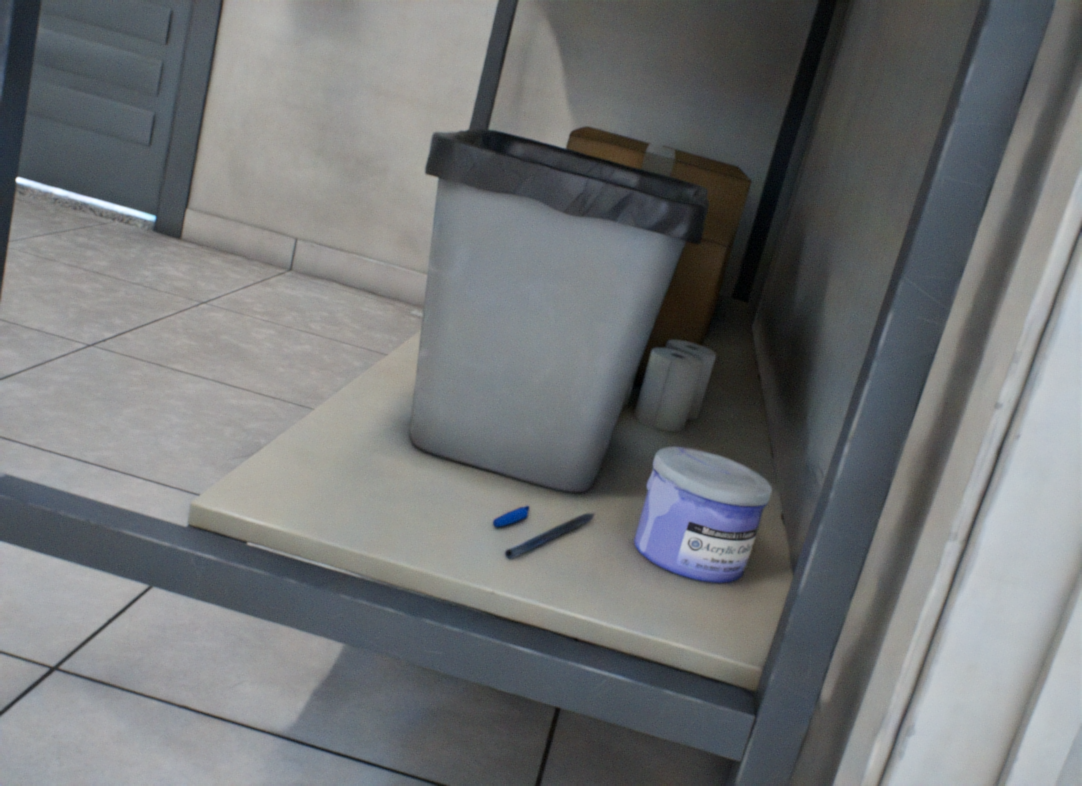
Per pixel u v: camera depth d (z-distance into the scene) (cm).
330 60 252.6
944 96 109.4
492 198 97.6
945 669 66.0
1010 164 79.4
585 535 97.1
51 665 98.2
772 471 129.0
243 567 80.8
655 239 96.9
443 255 100.0
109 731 91.9
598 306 99.2
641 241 97.0
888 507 86.8
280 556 83.5
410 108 252.9
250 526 83.8
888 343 72.4
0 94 75.5
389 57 251.0
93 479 134.4
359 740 99.2
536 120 250.4
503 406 103.1
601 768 104.5
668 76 245.3
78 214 262.1
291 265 263.3
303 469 95.1
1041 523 63.6
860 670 81.8
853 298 129.4
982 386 67.2
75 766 87.0
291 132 257.0
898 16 157.0
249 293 233.8
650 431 131.8
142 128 271.7
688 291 146.8
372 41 250.7
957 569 66.2
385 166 256.3
